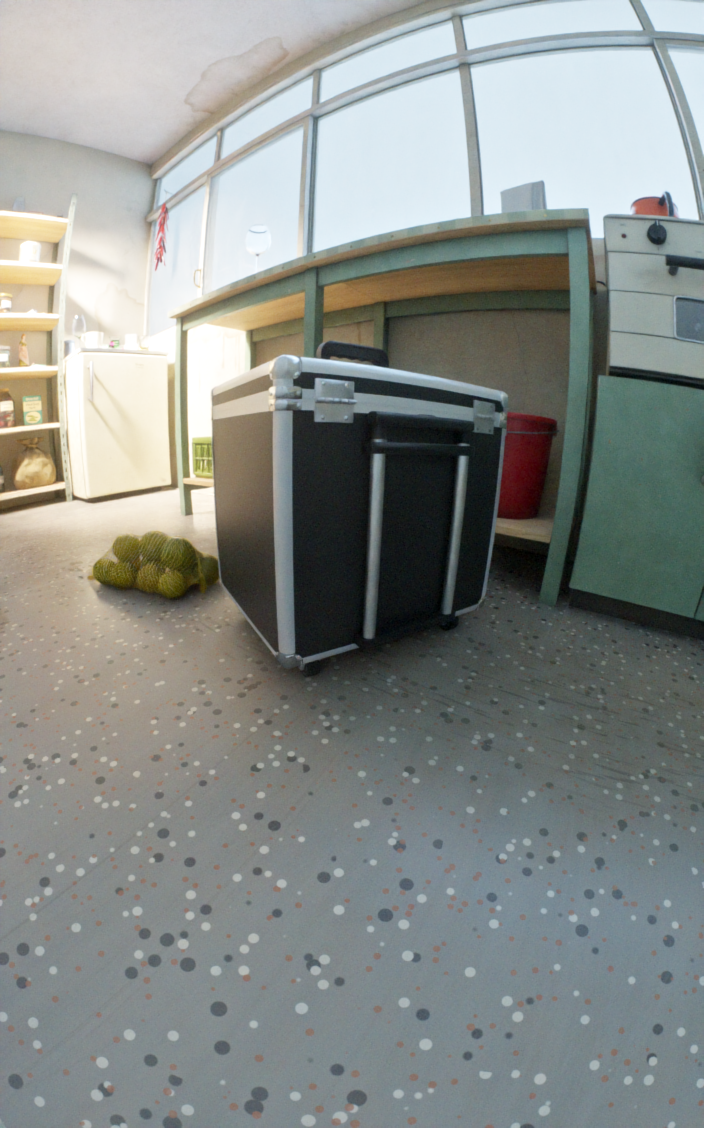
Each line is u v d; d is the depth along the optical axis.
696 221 0.366
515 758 0.396
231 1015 0.149
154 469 2.121
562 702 0.486
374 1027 0.146
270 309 1.298
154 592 0.813
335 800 0.351
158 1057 0.108
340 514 0.465
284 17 0.681
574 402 0.657
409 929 0.221
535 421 0.800
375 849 0.296
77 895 0.213
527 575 0.979
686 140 0.461
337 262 0.874
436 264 0.744
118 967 0.165
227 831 0.307
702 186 0.501
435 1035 0.137
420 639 0.666
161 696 0.491
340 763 0.400
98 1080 0.078
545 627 0.702
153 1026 0.129
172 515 1.578
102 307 2.007
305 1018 0.152
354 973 0.187
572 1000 0.140
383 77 0.861
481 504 0.594
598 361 0.904
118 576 0.794
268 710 0.482
